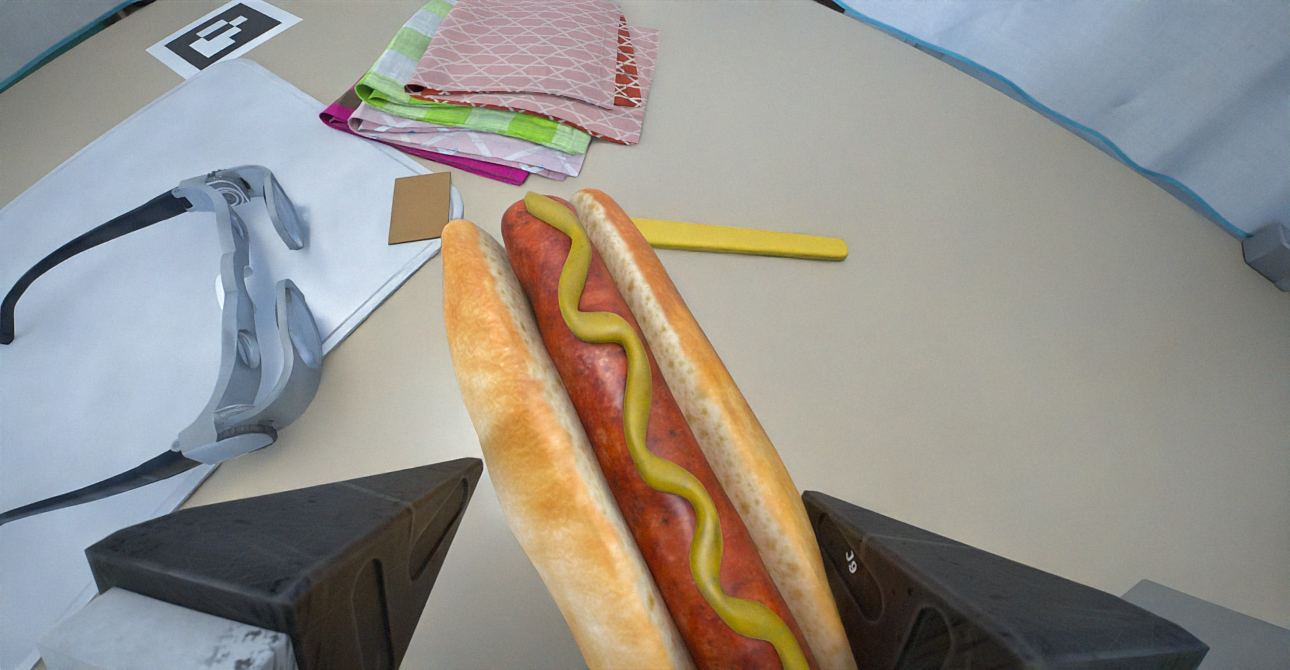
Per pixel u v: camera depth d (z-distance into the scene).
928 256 0.220
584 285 0.099
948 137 0.267
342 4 0.299
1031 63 0.284
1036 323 0.206
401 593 0.059
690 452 0.088
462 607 0.141
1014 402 0.186
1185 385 0.196
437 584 0.144
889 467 0.170
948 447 0.175
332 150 0.226
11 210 0.200
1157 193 0.266
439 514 0.074
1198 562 0.155
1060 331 0.205
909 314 0.203
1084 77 0.264
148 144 0.225
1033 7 0.259
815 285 0.206
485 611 0.141
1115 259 0.232
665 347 0.098
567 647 0.138
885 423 0.178
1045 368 0.195
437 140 0.226
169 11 0.298
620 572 0.074
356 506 0.059
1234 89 0.208
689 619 0.076
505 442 0.088
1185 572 0.154
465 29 0.253
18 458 0.145
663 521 0.081
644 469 0.080
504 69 0.239
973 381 0.189
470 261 0.100
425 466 0.084
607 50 0.263
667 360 0.098
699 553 0.075
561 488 0.081
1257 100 0.207
